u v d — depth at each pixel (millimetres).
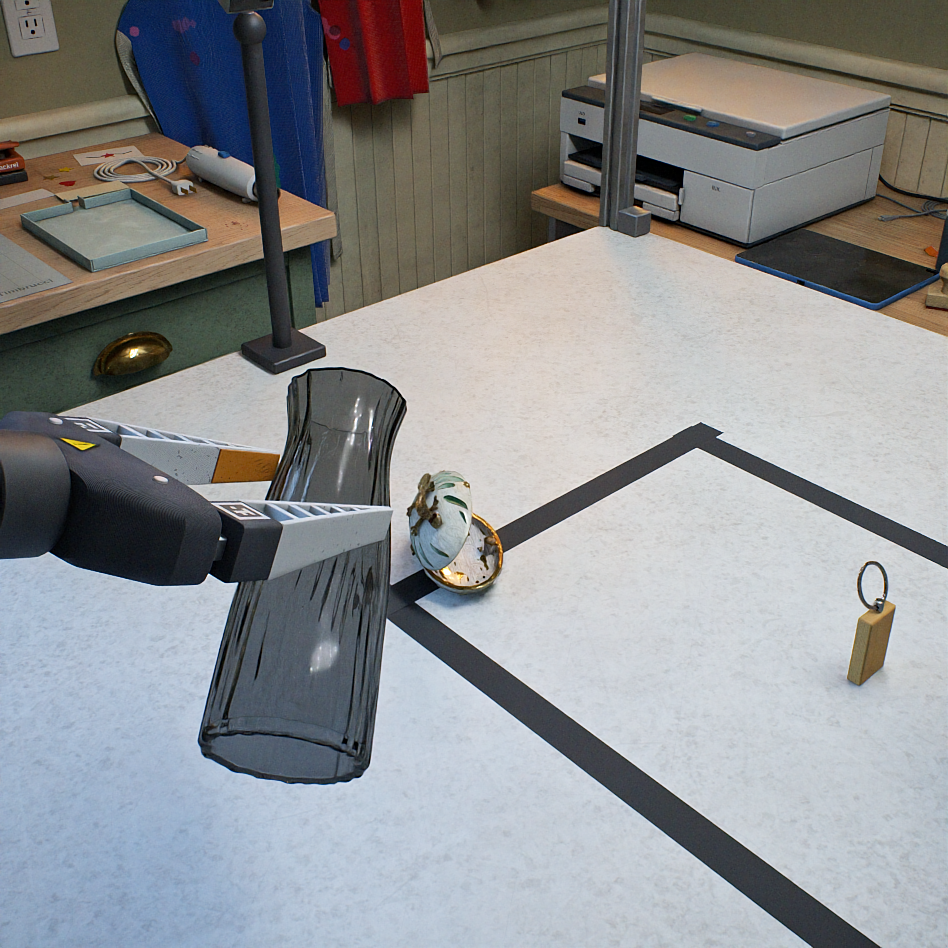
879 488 940
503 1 2193
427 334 1188
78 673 764
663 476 958
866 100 1810
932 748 700
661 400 1066
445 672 761
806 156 1753
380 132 2132
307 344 1144
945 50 1869
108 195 1527
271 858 637
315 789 678
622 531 893
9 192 1583
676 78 1935
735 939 591
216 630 799
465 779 683
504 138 2331
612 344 1164
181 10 1743
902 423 1027
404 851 640
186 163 1682
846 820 655
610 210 1428
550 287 1285
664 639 787
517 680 754
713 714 726
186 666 768
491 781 682
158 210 1500
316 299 1985
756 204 1720
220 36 1780
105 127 1783
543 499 931
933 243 1771
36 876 628
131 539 444
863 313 1220
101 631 799
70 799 673
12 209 1526
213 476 589
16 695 747
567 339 1175
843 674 756
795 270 1661
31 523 433
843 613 808
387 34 1928
